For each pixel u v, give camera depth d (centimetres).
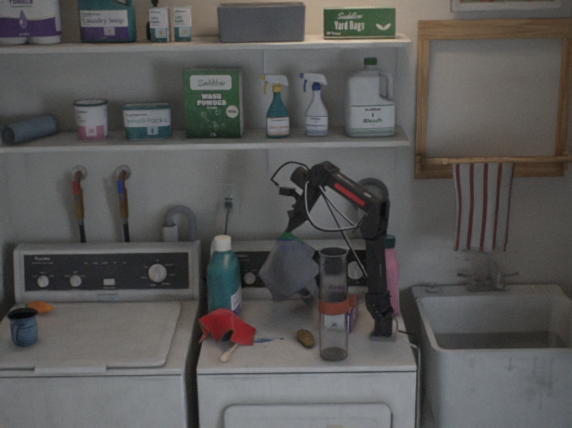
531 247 346.0
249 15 296.0
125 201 334.9
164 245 328.1
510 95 328.2
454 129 332.1
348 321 295.3
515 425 302.9
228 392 275.9
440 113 330.3
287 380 274.6
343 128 327.9
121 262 325.0
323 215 342.4
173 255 324.7
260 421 275.9
